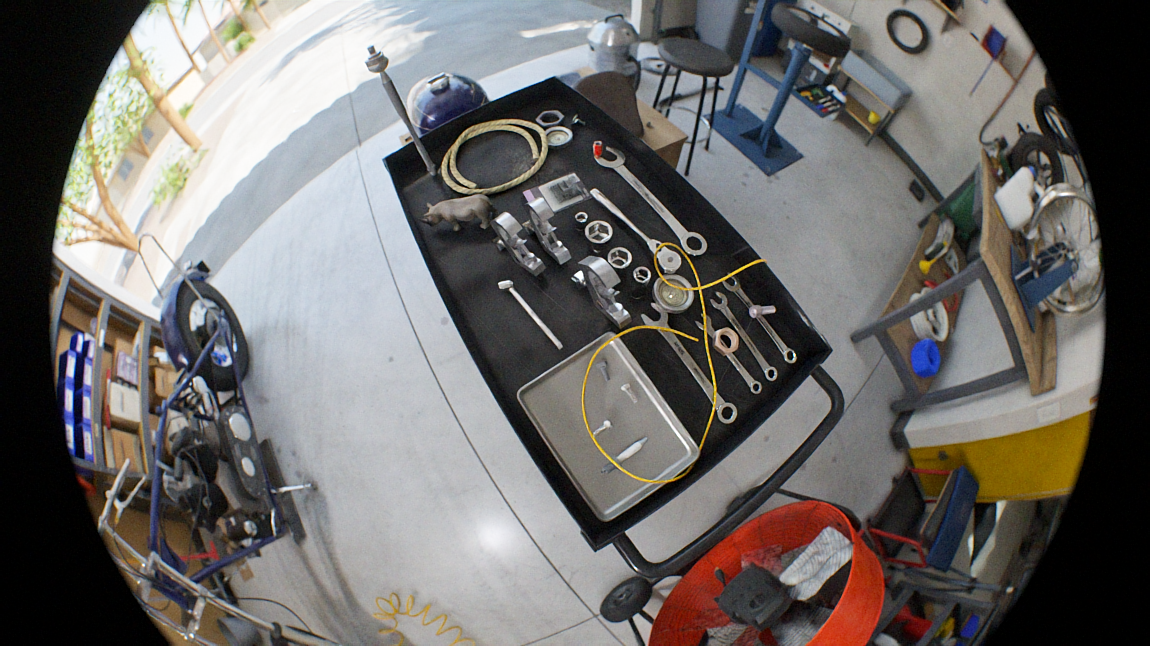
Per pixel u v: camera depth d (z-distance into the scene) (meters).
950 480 0.556
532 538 1.002
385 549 0.961
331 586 0.854
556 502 1.049
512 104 0.614
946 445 0.699
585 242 0.500
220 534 0.471
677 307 0.441
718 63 0.995
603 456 0.388
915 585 0.496
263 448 1.088
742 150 1.606
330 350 1.278
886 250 1.367
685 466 0.355
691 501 1.025
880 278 1.304
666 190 0.533
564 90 0.611
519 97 0.607
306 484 1.043
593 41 1.556
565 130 0.584
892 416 1.046
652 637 0.603
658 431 0.396
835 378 1.145
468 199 0.468
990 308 0.727
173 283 0.704
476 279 0.485
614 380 0.422
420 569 0.937
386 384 1.218
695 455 0.365
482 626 0.845
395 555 0.954
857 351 1.178
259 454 0.911
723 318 0.449
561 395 0.418
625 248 0.494
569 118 0.612
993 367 0.539
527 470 1.094
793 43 1.701
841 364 1.164
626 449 0.390
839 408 0.344
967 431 0.552
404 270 1.406
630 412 0.407
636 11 1.905
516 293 0.459
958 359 0.832
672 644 0.603
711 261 0.482
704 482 1.048
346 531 0.977
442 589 0.907
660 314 0.449
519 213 0.525
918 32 0.772
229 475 0.690
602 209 0.521
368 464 1.095
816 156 1.623
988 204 0.454
